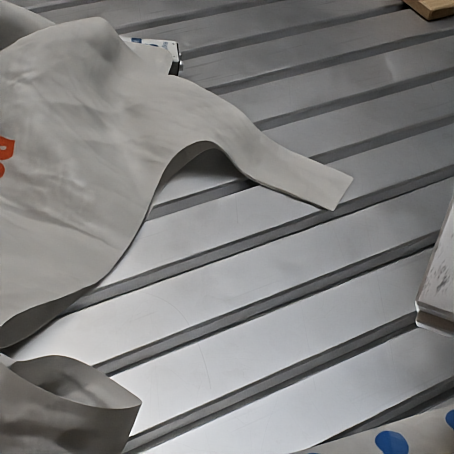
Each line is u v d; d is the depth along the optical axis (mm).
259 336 543
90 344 520
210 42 757
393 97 740
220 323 553
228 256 603
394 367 541
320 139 686
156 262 572
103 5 772
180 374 514
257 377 521
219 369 521
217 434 490
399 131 711
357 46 787
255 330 545
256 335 543
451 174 695
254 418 501
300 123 697
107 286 553
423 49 799
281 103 711
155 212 611
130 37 744
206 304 554
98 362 512
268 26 788
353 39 794
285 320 554
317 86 735
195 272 571
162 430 493
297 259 593
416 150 695
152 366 515
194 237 593
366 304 574
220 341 535
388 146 693
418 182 675
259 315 571
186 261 580
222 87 718
